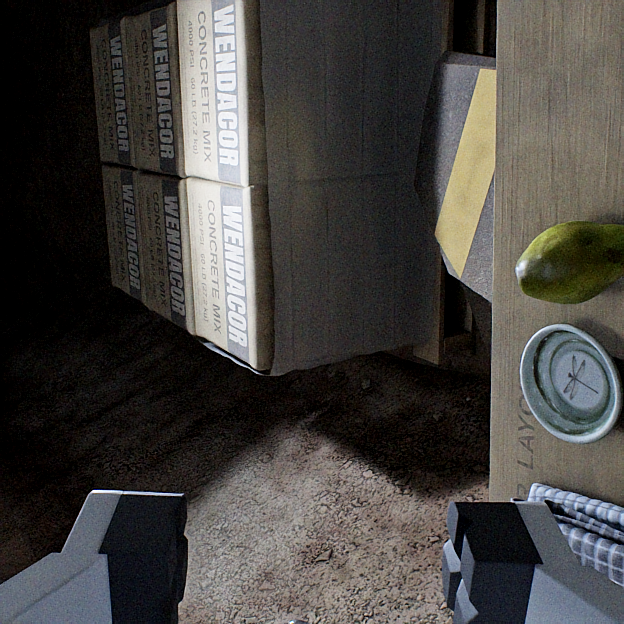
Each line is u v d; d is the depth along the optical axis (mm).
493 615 104
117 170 2198
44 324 4131
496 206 649
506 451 686
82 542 102
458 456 1700
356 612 1483
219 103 1541
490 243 1346
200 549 1843
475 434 1715
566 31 561
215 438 2284
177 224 1848
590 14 541
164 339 3191
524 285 541
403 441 1845
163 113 1814
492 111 1292
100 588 100
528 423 657
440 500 1601
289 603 1591
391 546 1569
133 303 3612
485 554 102
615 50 528
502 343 669
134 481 2246
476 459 1663
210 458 2207
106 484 2287
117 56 2036
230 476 2051
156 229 1983
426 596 1447
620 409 546
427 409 1890
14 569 1929
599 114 548
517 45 602
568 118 571
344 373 2246
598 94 546
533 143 604
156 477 2221
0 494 2344
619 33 524
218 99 1542
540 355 615
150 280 2089
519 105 610
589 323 584
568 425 600
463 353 1876
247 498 1928
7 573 1919
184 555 117
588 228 524
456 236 1419
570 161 576
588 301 582
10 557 1990
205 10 1530
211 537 1873
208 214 1676
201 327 1817
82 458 2508
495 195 648
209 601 1672
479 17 1658
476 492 1577
